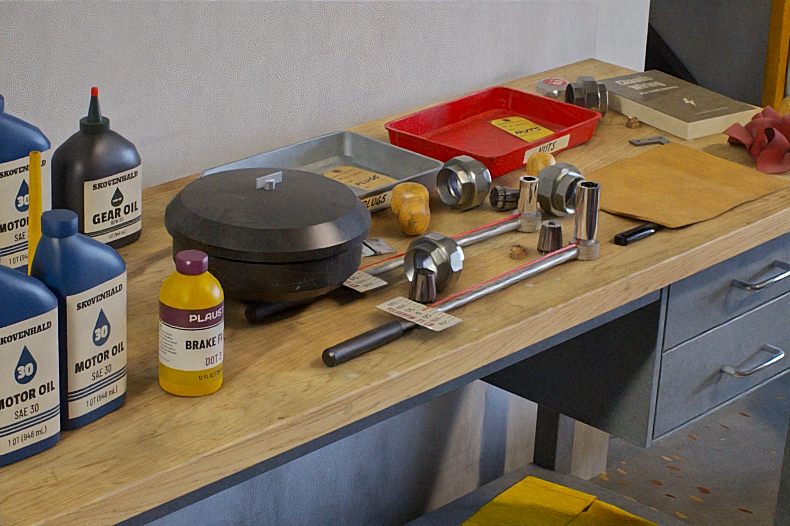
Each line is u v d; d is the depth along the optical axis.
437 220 2.764
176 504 2.209
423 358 2.365
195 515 3.185
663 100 3.207
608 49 3.630
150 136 2.882
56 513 1.996
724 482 4.010
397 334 2.397
